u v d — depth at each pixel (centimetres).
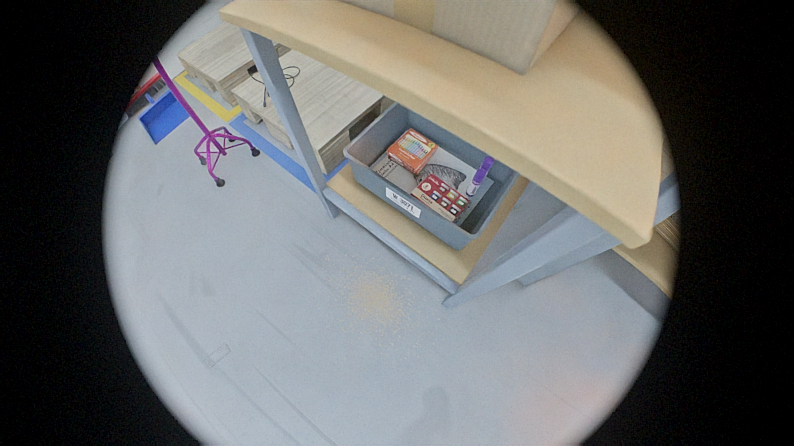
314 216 87.3
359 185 69.6
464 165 71.2
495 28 19.2
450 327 72.9
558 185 17.2
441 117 19.9
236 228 85.3
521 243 31.2
